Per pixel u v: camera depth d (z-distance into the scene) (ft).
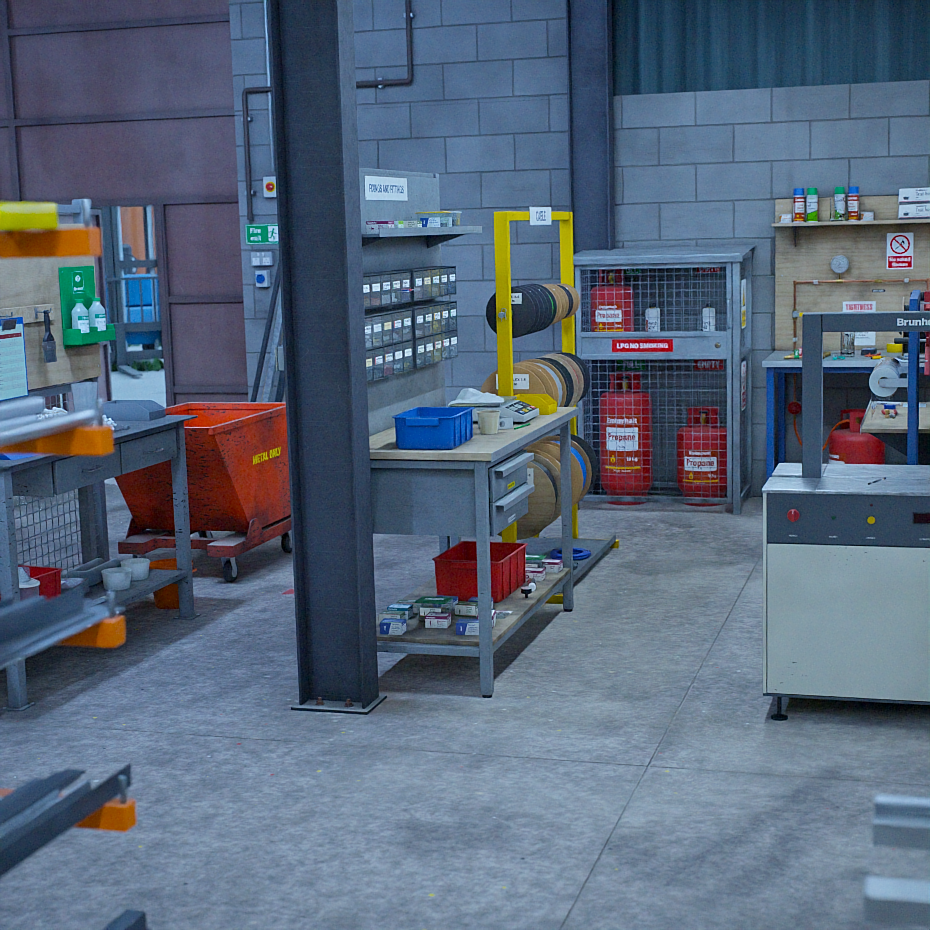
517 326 23.485
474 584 20.907
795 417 31.446
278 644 21.646
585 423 30.897
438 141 32.873
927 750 16.632
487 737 17.455
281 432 26.864
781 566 17.408
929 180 30.302
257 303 34.549
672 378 32.258
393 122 33.080
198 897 13.449
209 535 28.222
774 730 17.421
